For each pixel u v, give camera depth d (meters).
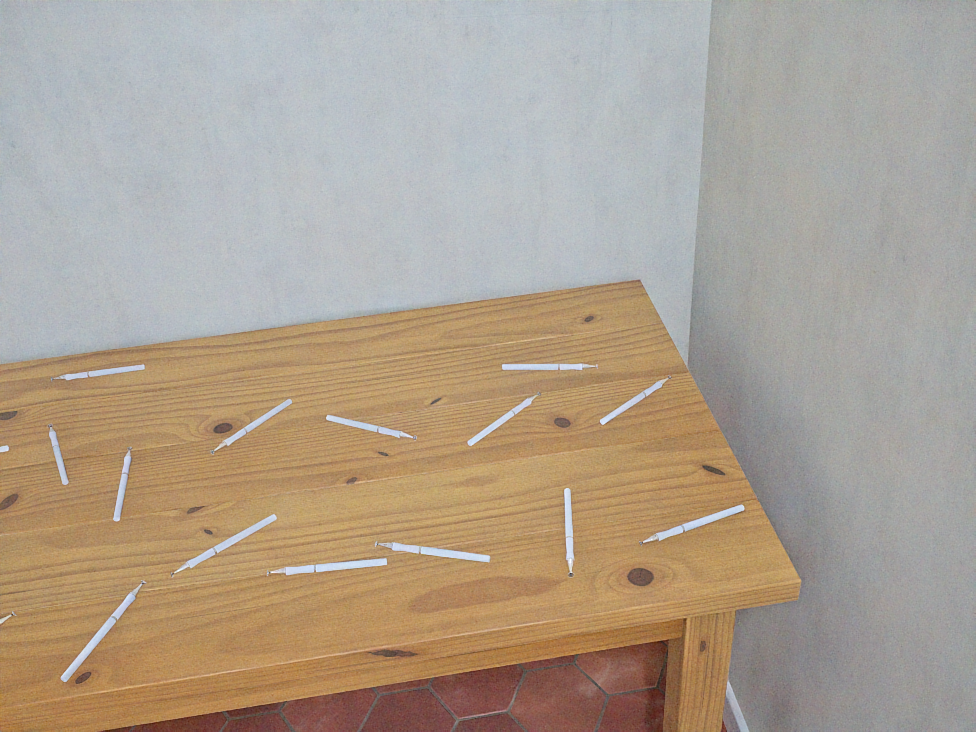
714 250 1.484
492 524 1.137
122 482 1.230
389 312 1.568
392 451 1.256
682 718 1.223
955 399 0.874
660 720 1.761
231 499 1.203
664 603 1.027
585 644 1.126
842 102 1.010
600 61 1.377
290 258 1.487
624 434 1.252
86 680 0.995
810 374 1.187
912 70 0.870
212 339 1.502
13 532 1.182
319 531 1.147
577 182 1.481
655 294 1.621
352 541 1.130
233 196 1.417
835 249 1.073
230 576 1.098
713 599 1.034
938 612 0.957
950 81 0.815
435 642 1.011
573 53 1.365
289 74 1.326
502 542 1.112
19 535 1.176
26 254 1.423
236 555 1.124
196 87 1.319
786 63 1.133
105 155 1.355
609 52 1.371
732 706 1.686
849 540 1.141
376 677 1.108
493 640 1.022
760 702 1.565
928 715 1.006
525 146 1.436
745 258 1.356
